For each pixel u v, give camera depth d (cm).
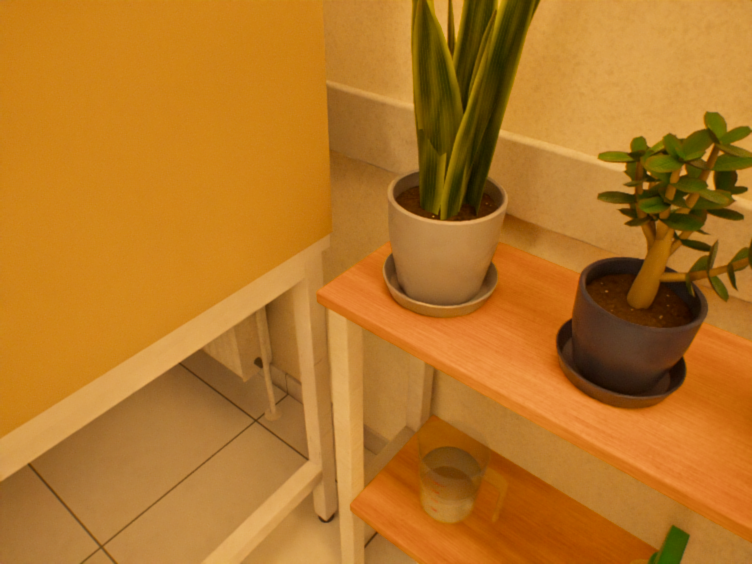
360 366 84.8
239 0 57.3
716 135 47.0
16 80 44.4
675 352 56.0
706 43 59.7
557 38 69.1
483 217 64.2
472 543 96.0
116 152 53.2
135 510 132.8
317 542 126.9
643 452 56.0
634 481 95.0
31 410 56.7
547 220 79.8
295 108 69.2
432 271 67.8
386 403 132.2
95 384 62.3
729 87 60.3
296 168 73.5
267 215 72.6
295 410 156.5
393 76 87.1
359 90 91.5
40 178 48.7
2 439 56.1
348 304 73.8
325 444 113.7
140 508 133.2
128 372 65.4
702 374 64.3
